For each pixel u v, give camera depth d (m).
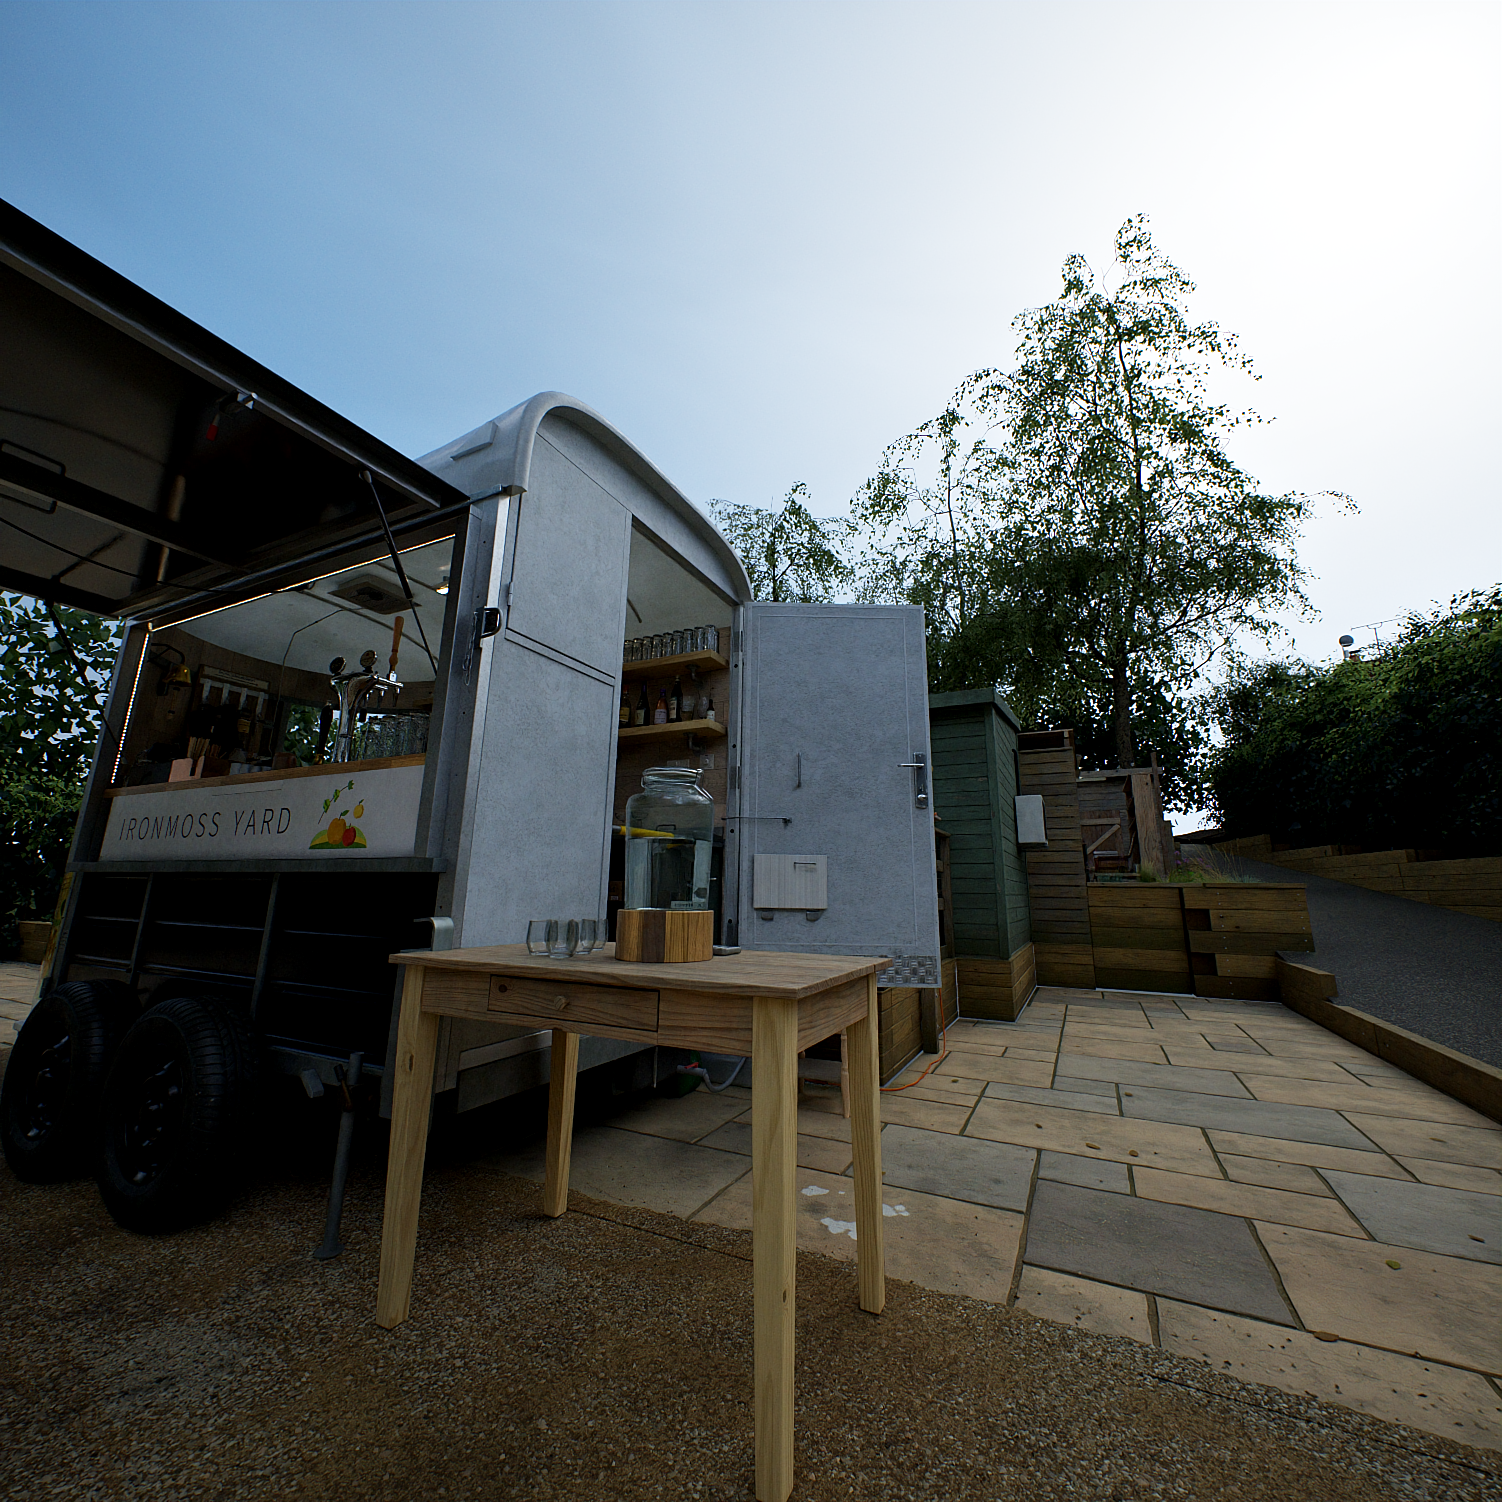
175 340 1.481
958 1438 1.180
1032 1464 1.129
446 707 1.964
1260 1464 1.138
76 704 19.949
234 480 2.027
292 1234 1.837
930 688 21.557
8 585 2.699
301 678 4.544
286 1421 1.198
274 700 4.417
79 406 1.717
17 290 1.380
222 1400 1.244
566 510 2.417
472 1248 1.780
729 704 3.551
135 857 2.689
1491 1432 1.207
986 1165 2.367
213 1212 1.953
